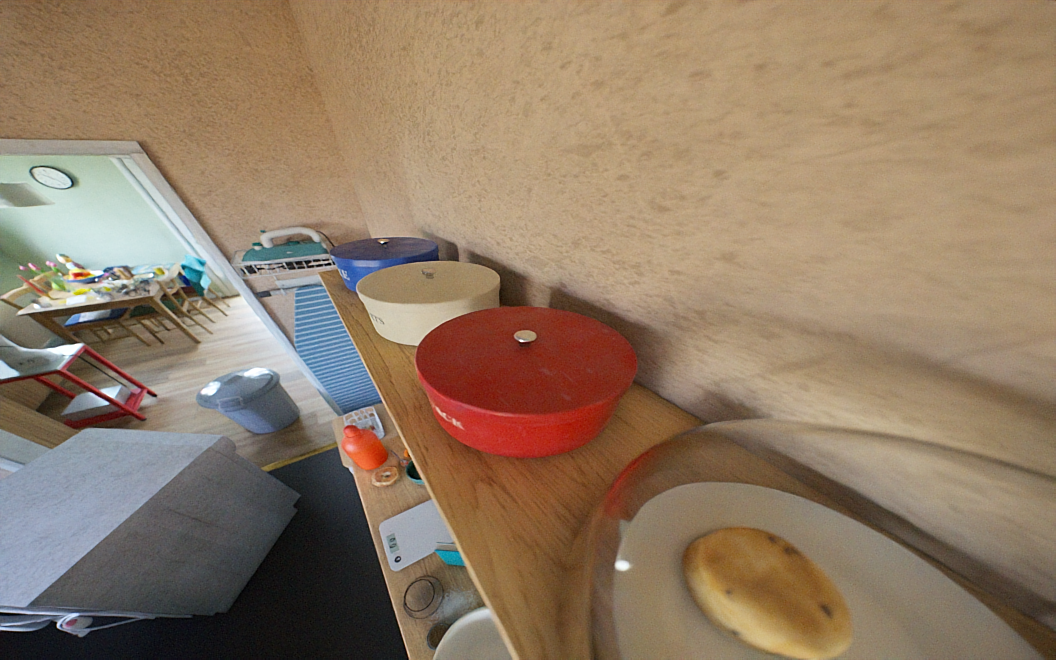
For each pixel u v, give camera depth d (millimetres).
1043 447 147
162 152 890
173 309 3192
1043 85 113
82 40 721
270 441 2179
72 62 733
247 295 1221
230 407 1904
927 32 127
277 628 1315
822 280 187
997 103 121
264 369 2166
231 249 1114
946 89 129
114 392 2310
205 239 1049
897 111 140
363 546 1592
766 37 163
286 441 2179
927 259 151
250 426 2139
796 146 171
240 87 881
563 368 253
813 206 176
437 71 414
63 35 706
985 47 119
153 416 2387
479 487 242
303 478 1928
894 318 169
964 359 155
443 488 241
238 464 1370
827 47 148
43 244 3306
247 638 1287
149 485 1088
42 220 3198
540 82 289
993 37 117
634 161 249
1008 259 134
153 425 2307
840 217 169
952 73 126
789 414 236
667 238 254
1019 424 150
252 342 3341
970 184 133
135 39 753
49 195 3116
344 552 1568
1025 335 138
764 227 199
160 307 2959
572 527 216
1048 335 134
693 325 269
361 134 808
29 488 1077
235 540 1382
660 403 325
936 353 162
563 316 337
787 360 221
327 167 1095
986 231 135
